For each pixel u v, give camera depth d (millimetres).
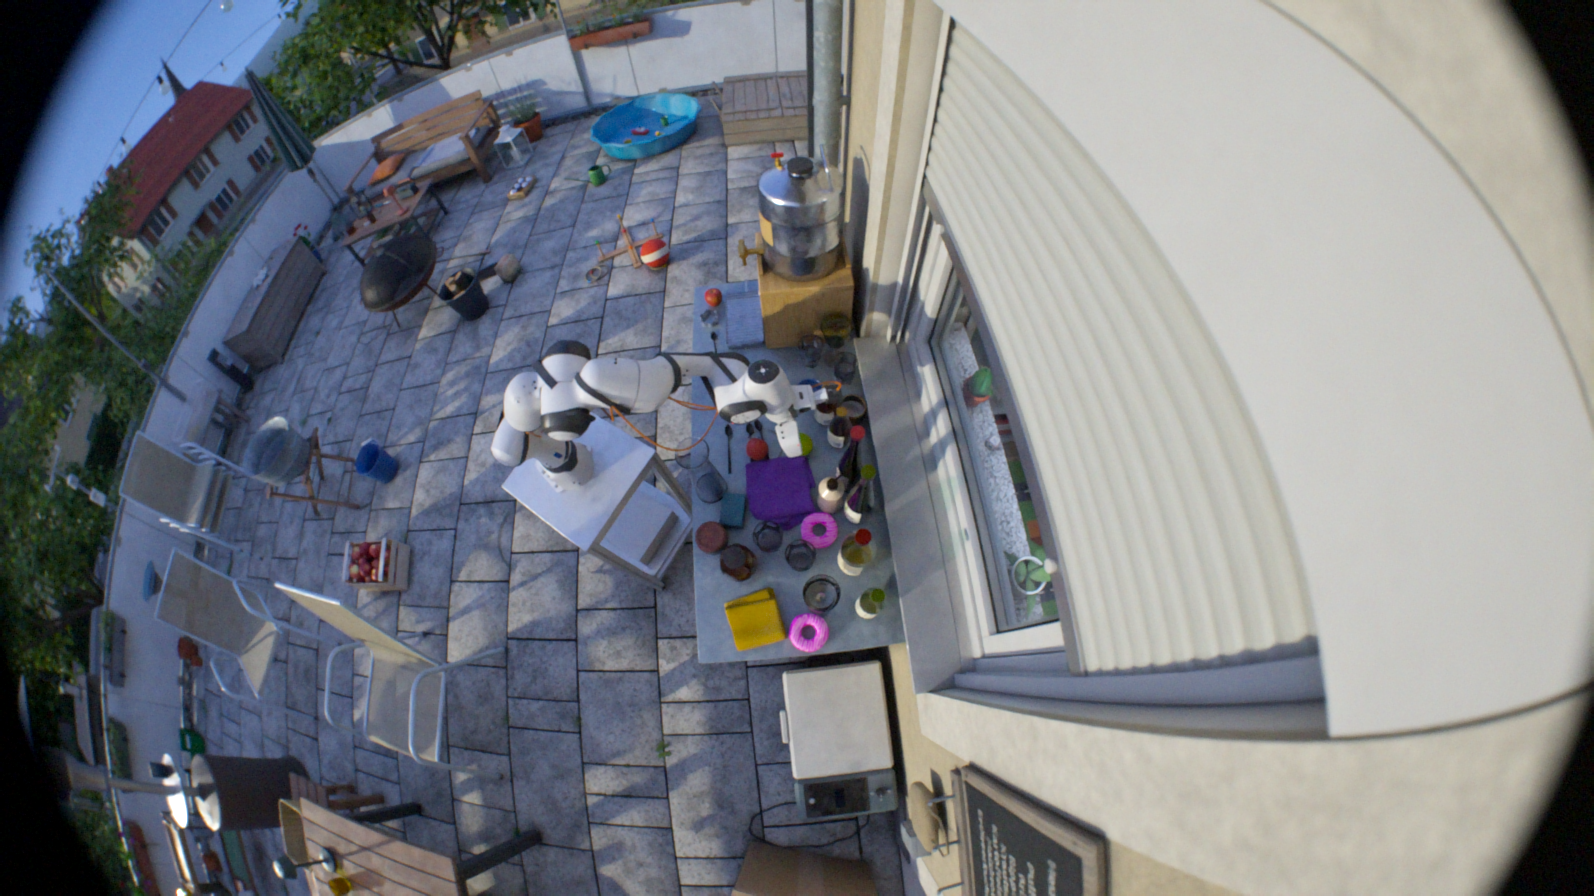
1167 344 385
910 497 1344
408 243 2811
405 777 1619
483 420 2531
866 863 1546
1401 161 78
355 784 1542
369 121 3293
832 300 1438
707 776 1756
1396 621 106
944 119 813
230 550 2089
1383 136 83
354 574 1884
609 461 1496
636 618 2061
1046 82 358
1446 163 52
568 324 2820
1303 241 157
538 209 3403
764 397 1094
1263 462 282
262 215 2744
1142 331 421
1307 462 177
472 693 1865
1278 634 253
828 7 948
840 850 1603
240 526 2183
